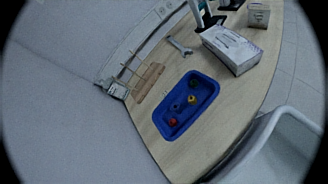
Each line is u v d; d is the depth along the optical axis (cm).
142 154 25.9
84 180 8.8
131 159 21.3
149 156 27.0
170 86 32.0
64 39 23.2
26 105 7.6
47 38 17.5
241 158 10.3
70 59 29.3
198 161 17.6
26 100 7.9
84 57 33.4
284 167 7.9
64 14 17.4
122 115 39.0
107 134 23.3
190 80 27.1
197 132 20.8
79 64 33.3
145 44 49.1
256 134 11.7
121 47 39.0
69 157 10.1
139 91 39.2
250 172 13.9
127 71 51.9
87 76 38.8
